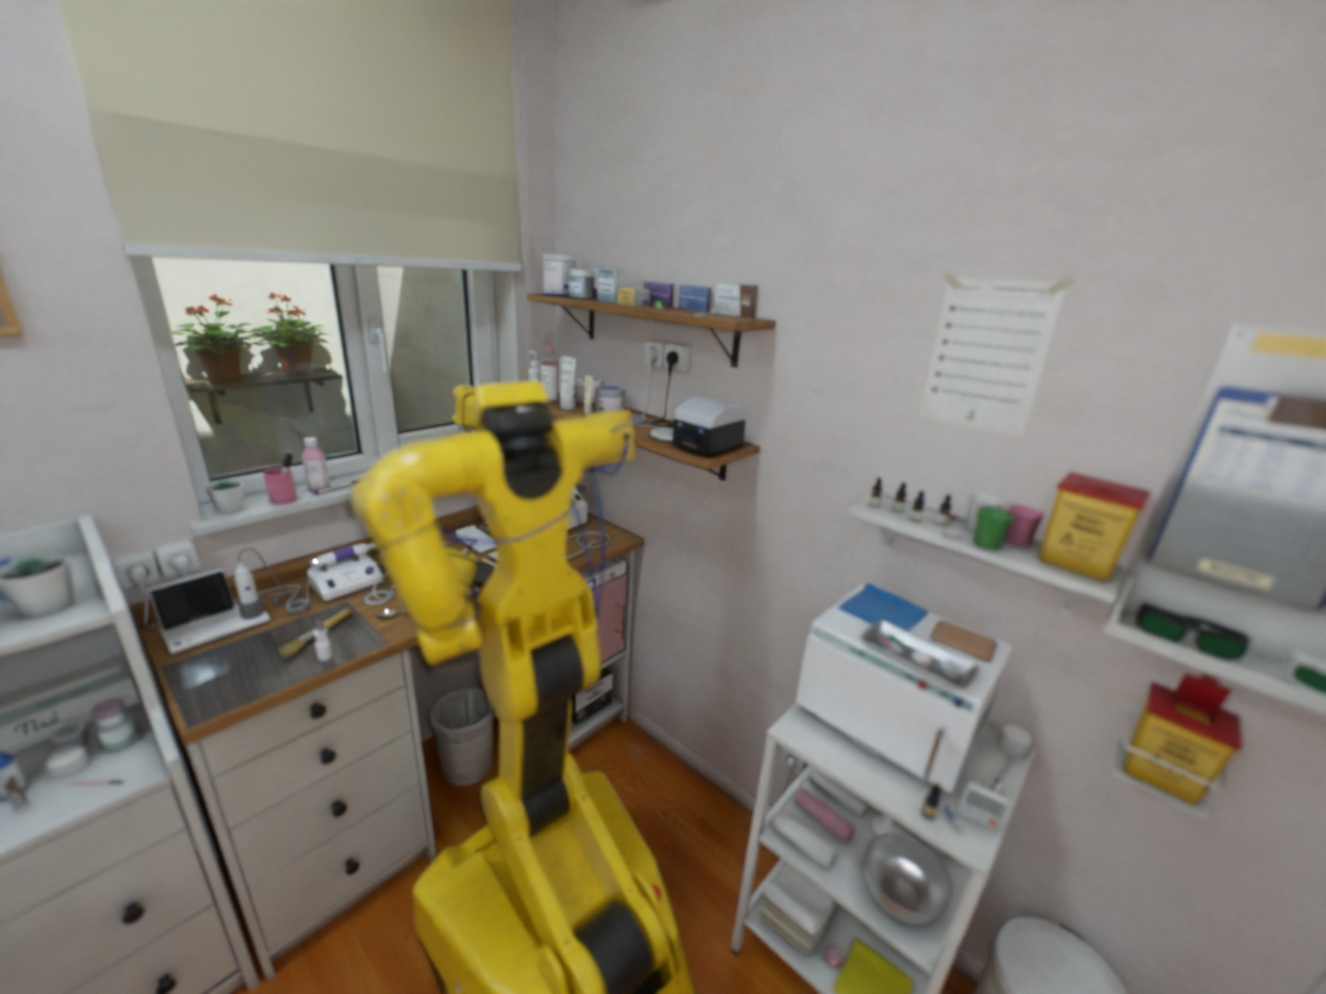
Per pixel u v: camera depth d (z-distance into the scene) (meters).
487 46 1.604
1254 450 0.929
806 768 1.588
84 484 1.266
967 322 1.183
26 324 1.134
